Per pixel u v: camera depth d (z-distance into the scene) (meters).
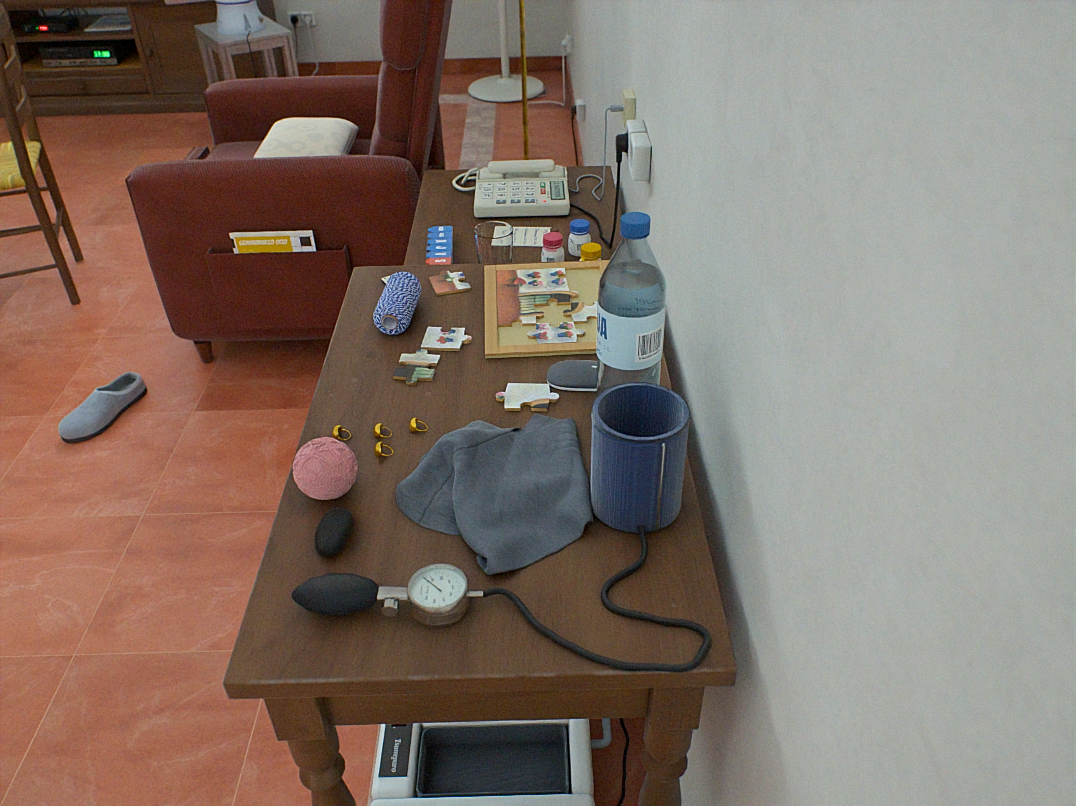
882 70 0.532
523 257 1.764
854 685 0.608
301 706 0.917
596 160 2.883
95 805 1.515
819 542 0.677
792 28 0.711
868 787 0.587
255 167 2.236
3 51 4.237
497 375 1.262
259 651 0.884
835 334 0.628
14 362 2.627
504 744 1.503
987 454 0.420
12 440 2.328
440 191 2.033
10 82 2.527
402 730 1.465
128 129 4.233
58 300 2.920
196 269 2.363
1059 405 0.361
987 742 0.427
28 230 2.720
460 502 1.016
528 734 1.492
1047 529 0.372
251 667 0.869
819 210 0.656
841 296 0.614
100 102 4.382
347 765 1.565
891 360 0.530
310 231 2.255
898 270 0.517
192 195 2.243
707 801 1.182
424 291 1.460
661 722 0.944
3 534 2.047
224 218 2.277
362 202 2.260
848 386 0.605
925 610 0.492
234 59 4.291
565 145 3.945
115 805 1.514
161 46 4.249
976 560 0.433
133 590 1.902
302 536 1.012
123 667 1.742
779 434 0.781
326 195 2.248
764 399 0.829
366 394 1.231
